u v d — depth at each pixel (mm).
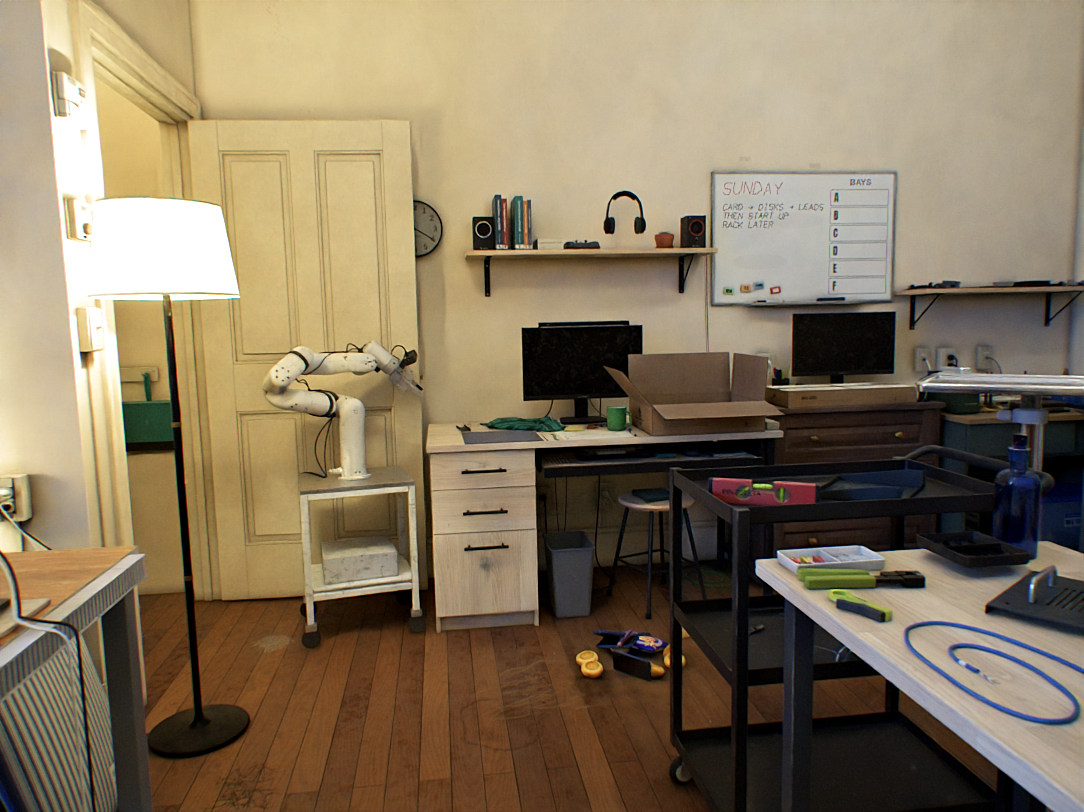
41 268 2031
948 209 3726
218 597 3354
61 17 2067
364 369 2942
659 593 3308
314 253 3184
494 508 2897
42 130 1994
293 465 3281
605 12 3413
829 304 3702
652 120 3494
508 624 2996
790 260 3640
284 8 3242
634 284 3568
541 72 3407
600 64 3436
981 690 923
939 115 3666
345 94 3312
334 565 2872
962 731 870
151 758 2127
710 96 3515
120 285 1931
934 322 3782
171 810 1896
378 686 2519
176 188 3135
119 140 3217
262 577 3317
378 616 3120
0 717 1597
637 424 3145
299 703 2418
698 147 3535
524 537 2924
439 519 2874
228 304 3175
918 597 1227
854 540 3351
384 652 2778
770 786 1765
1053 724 844
